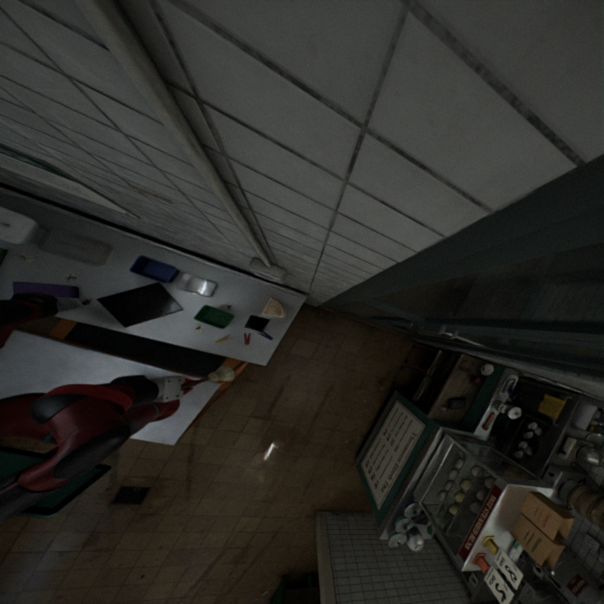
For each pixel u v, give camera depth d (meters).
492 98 0.087
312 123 0.124
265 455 1.982
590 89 0.076
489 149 0.107
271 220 0.287
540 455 1.930
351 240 0.267
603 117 0.082
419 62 0.083
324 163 0.152
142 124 0.174
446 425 1.535
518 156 0.106
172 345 1.461
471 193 0.137
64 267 0.827
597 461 1.729
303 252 0.385
